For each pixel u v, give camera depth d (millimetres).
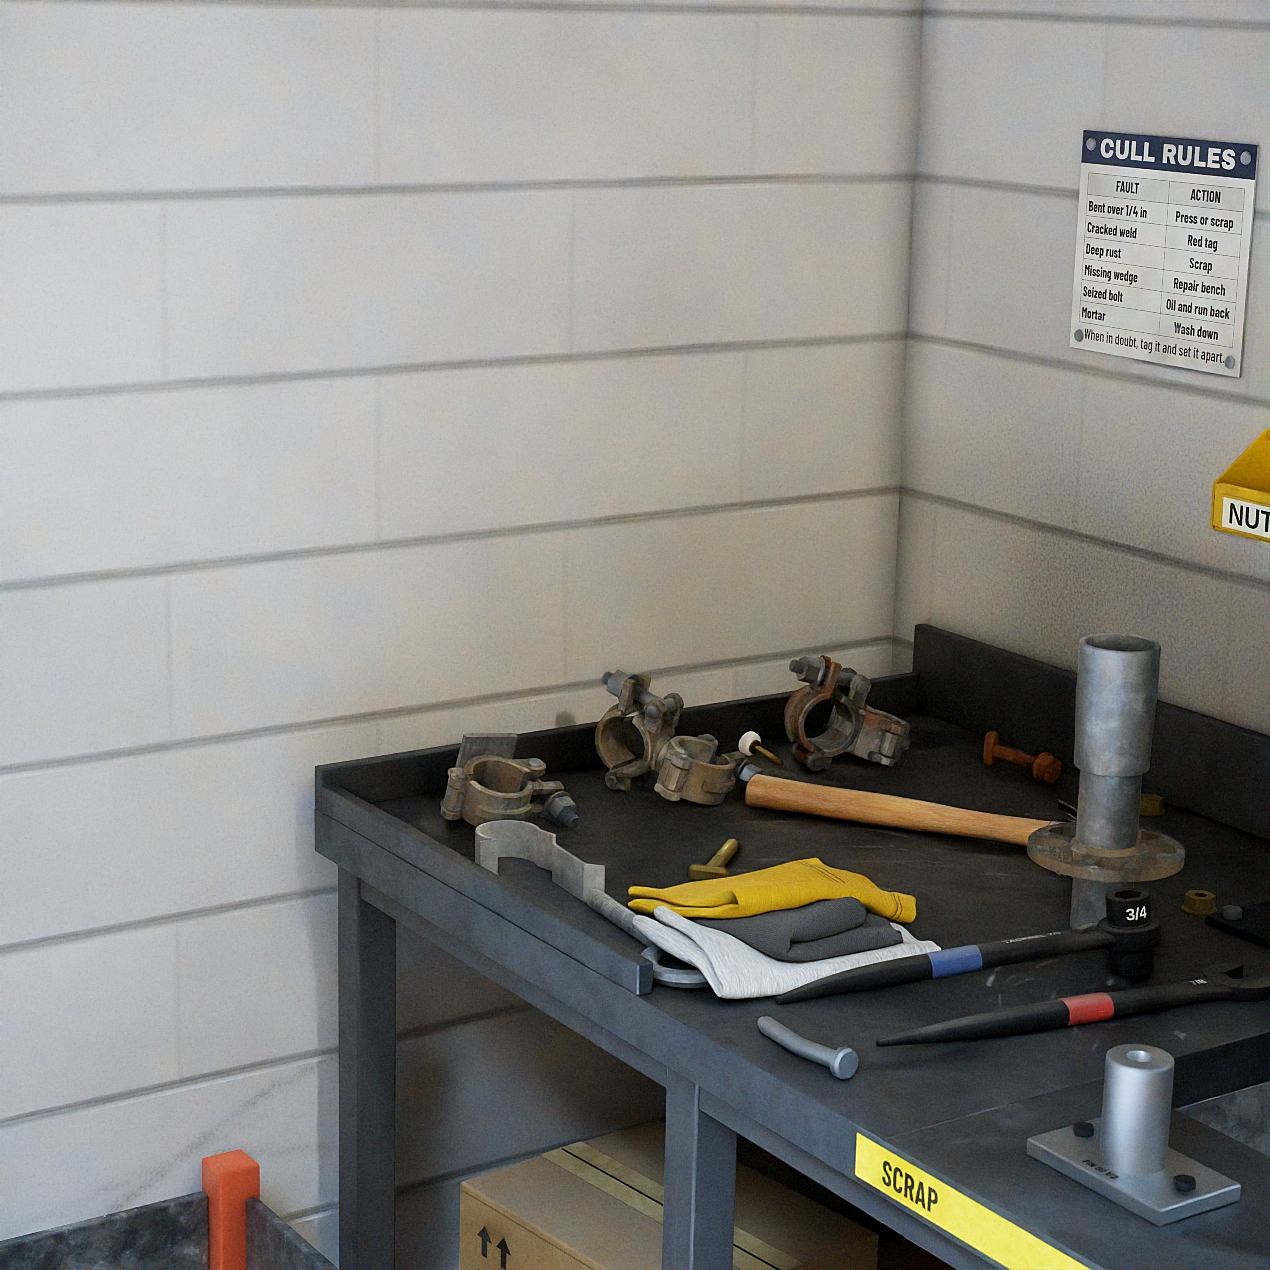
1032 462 2550
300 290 2295
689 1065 1888
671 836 2302
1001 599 2610
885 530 2724
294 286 2291
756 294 2568
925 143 2628
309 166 2274
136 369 2225
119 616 2265
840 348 2640
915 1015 1914
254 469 2307
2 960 2272
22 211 2141
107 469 2230
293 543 2343
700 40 2470
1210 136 2310
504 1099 2606
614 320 2483
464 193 2365
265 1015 2431
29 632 2222
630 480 2532
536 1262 2277
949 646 2663
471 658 2474
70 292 2178
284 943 2426
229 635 2327
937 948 2016
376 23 2281
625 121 2443
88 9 2136
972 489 2628
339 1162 2441
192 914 2366
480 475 2437
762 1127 1859
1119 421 2444
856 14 2564
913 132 2634
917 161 2641
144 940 2345
